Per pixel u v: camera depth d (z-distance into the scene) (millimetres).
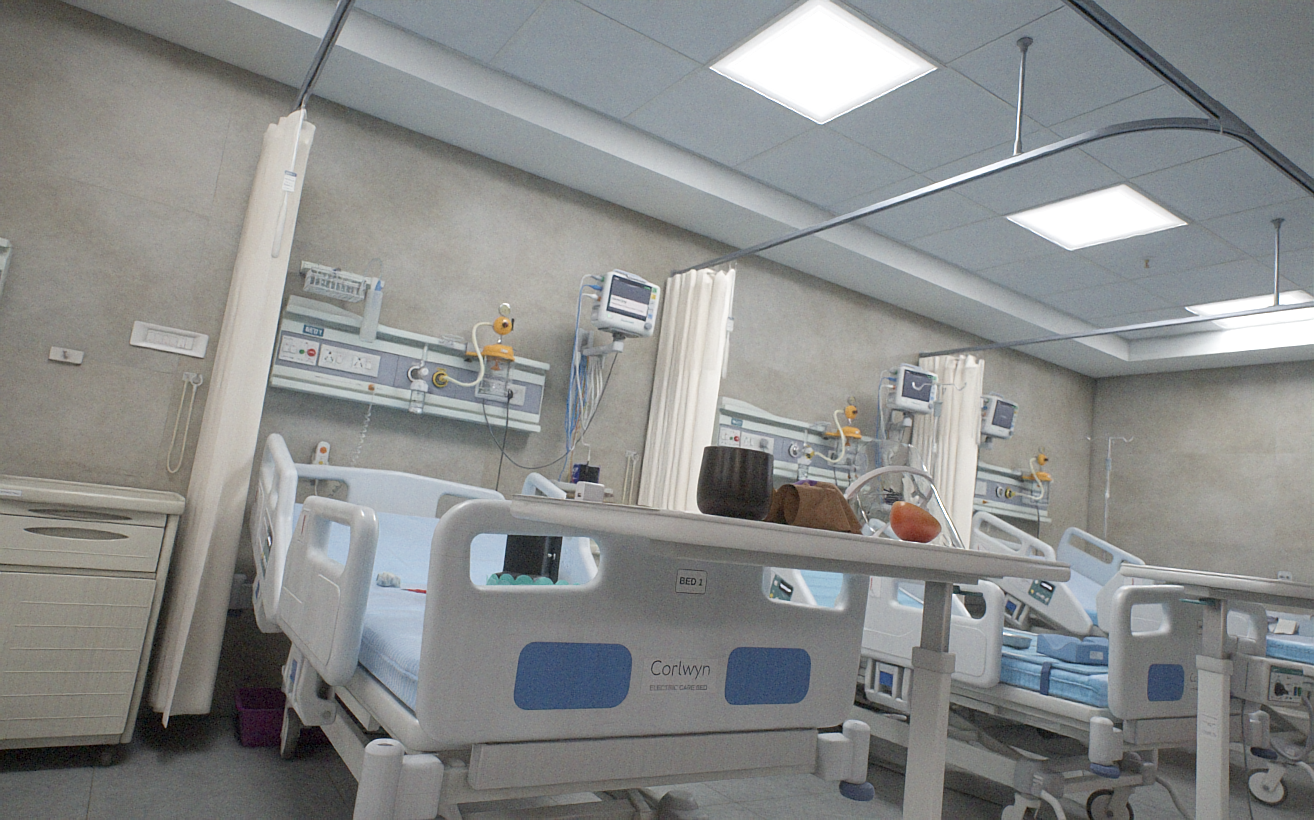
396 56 2942
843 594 1679
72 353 2730
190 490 2818
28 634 2226
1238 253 4004
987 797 3086
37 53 2740
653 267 4060
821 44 2731
